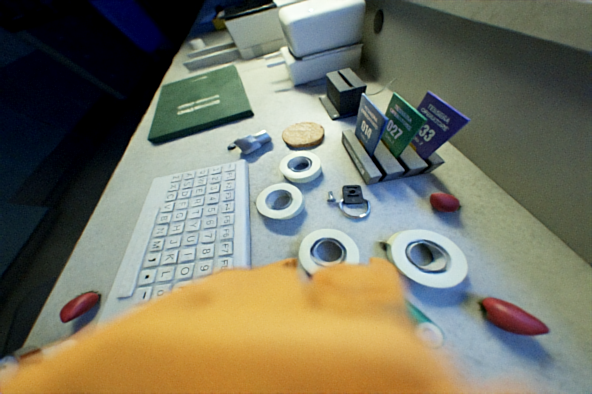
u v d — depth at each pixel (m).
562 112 0.111
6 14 1.604
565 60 0.103
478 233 0.148
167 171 0.263
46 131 1.384
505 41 0.125
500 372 0.105
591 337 0.107
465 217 0.157
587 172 0.110
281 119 0.289
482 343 0.113
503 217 0.152
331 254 0.158
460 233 0.150
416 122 0.127
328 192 0.190
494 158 0.162
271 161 0.238
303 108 0.296
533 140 0.130
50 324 0.166
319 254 0.160
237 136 0.283
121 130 1.849
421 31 0.188
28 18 1.513
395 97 0.140
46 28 1.543
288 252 0.166
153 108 0.397
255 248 0.174
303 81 0.329
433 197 0.152
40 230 1.156
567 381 0.099
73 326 0.161
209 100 0.340
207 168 0.230
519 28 0.109
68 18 1.755
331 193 0.188
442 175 0.184
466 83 0.162
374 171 0.168
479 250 0.141
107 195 0.256
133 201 0.240
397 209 0.171
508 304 0.108
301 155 0.210
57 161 1.384
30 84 1.392
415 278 0.124
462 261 0.125
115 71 2.055
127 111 2.098
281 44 0.445
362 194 0.180
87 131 1.655
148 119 0.370
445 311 0.124
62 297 0.179
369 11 0.260
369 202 0.176
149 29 1.295
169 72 0.518
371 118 0.147
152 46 1.306
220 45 0.495
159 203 0.210
